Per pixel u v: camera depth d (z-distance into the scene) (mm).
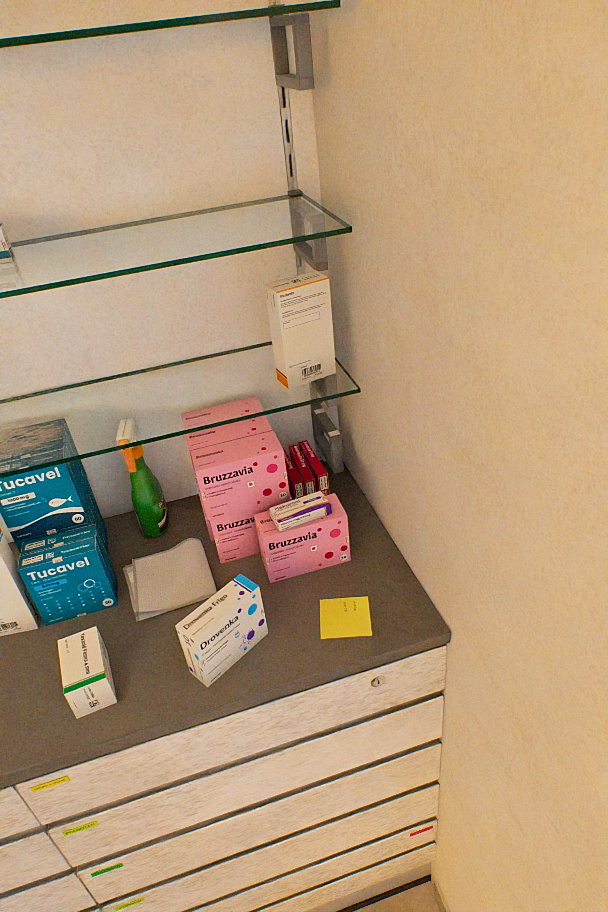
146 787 917
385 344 887
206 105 890
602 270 437
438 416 770
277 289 877
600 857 647
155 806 949
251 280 1045
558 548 580
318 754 1003
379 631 924
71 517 989
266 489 1016
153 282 1000
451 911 1347
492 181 538
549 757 705
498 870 975
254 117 916
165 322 1041
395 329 836
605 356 455
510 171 510
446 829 1219
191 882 1106
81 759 825
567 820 700
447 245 642
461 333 659
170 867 1058
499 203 536
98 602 1004
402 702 993
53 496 960
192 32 840
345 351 1085
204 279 1021
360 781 1088
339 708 951
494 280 573
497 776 878
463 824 1098
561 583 590
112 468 1159
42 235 918
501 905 1004
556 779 702
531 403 564
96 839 951
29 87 821
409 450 898
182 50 847
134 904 1089
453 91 562
